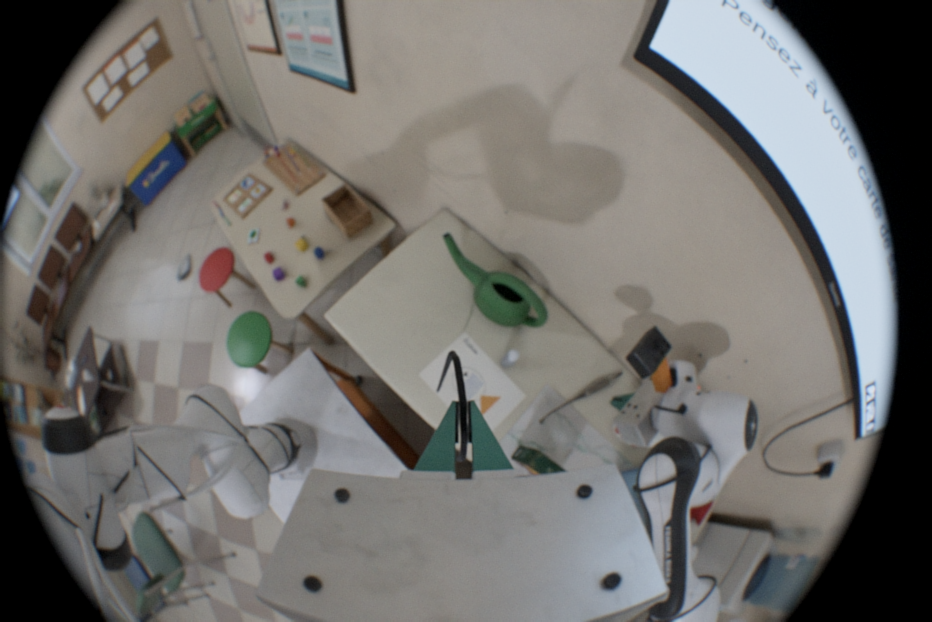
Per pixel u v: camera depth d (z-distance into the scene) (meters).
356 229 1.098
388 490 0.101
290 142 1.300
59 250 0.895
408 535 0.082
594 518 0.080
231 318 1.488
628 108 0.284
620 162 0.364
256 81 1.010
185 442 0.310
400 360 0.698
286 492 0.676
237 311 1.504
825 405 0.172
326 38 0.503
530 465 0.514
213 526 1.074
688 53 0.124
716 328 0.398
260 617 0.880
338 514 0.089
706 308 0.397
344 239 1.110
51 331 0.843
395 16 0.373
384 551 0.076
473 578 0.066
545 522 0.083
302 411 0.756
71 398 0.750
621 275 0.532
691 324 0.450
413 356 0.703
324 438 0.738
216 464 0.353
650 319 0.541
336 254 1.088
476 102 0.469
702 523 0.556
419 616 0.054
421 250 0.791
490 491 0.100
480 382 0.691
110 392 1.085
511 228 0.698
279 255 1.077
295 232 1.113
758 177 0.185
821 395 0.183
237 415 0.441
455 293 0.757
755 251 0.251
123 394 1.228
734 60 0.085
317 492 0.097
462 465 1.335
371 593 0.060
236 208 1.137
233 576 0.970
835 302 0.105
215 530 1.067
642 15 0.151
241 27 0.613
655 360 0.366
